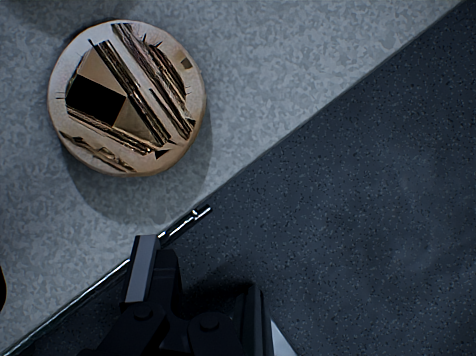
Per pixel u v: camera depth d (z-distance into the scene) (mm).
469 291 1276
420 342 1277
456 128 1277
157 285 218
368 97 1279
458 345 1276
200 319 195
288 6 370
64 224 371
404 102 1278
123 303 206
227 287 1280
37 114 371
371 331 1278
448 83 1277
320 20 370
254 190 1280
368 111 1279
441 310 1277
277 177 1280
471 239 1277
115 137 354
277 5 370
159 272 224
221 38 370
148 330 193
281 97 370
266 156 1280
